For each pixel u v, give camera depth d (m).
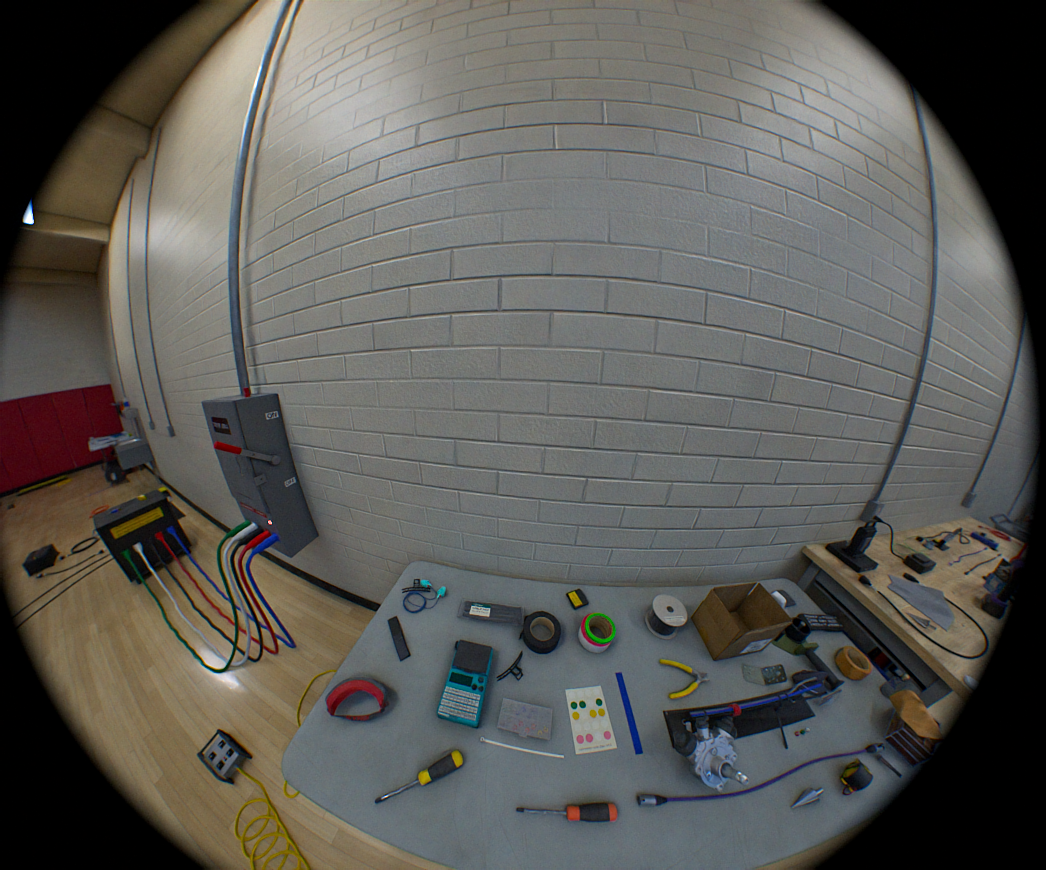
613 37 0.252
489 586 0.778
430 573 0.818
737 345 0.499
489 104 0.398
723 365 0.524
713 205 0.399
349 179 0.518
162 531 0.971
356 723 0.317
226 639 0.720
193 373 0.957
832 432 0.485
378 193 0.527
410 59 0.344
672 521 0.686
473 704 0.380
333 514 0.972
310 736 0.260
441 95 0.396
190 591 0.873
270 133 0.459
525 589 0.767
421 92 0.395
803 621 0.411
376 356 0.691
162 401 1.219
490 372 0.647
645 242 0.473
